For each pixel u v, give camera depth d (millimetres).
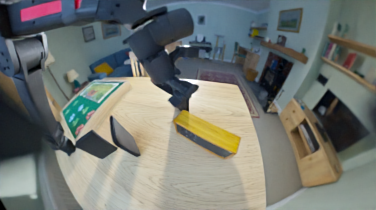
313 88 514
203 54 2665
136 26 108
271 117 1091
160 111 286
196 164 163
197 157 176
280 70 1124
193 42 2742
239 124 246
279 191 265
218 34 2651
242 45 2717
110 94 287
